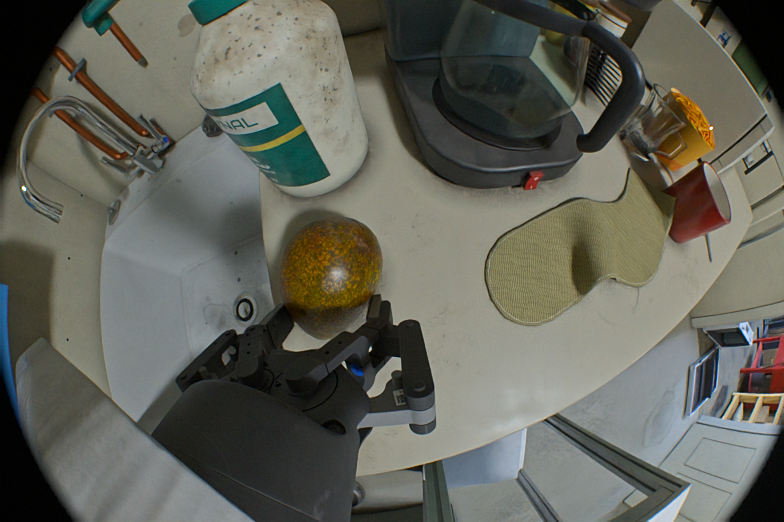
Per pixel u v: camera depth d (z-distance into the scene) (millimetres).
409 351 114
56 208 90
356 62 283
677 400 852
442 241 222
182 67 221
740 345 584
